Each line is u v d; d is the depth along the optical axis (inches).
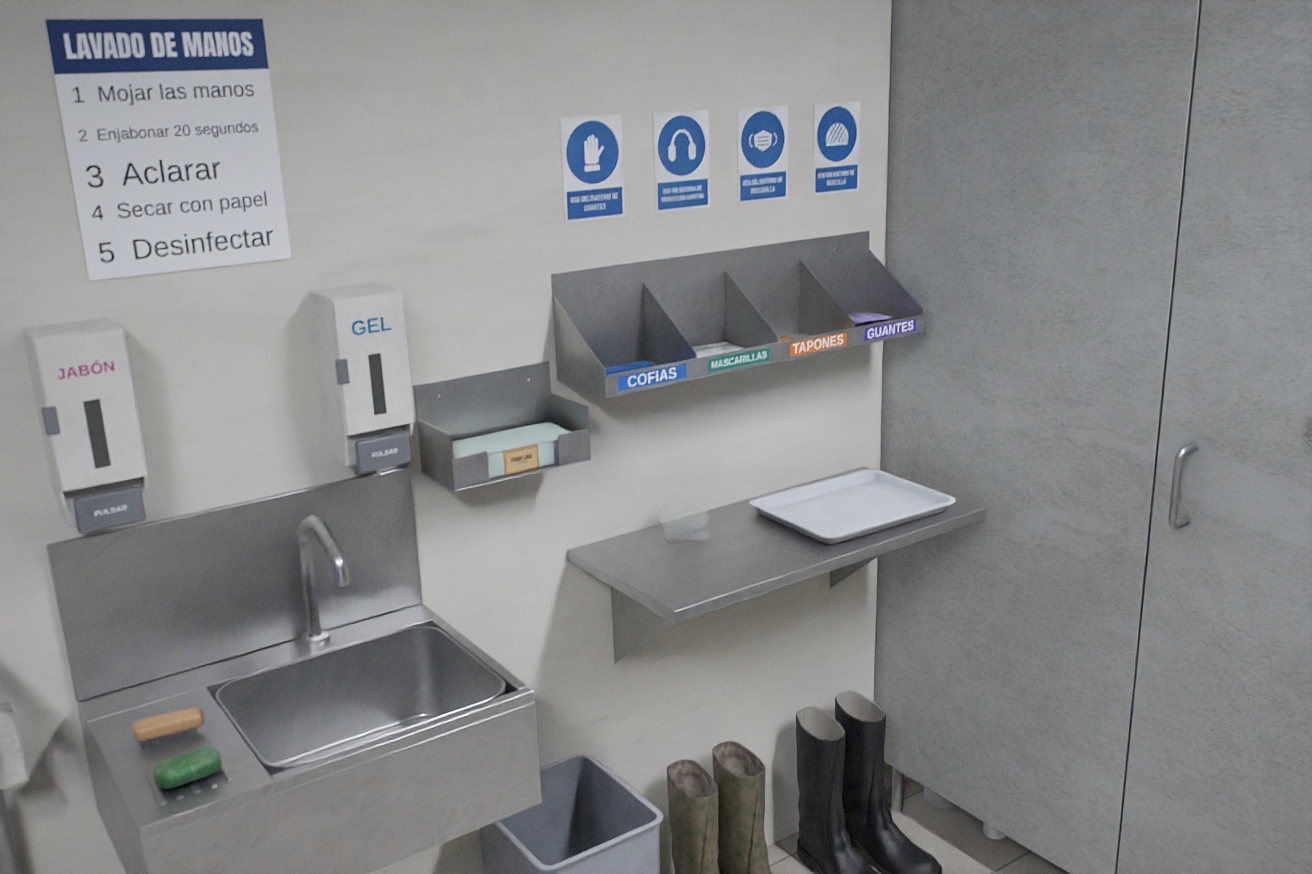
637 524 95.89
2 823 70.43
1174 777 90.79
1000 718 104.33
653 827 86.40
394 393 76.80
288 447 77.87
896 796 117.83
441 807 71.06
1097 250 87.41
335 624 82.13
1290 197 75.33
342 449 77.33
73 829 75.46
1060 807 100.67
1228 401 81.36
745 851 102.49
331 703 79.55
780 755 111.87
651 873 87.42
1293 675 81.35
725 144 92.42
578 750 97.68
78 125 66.61
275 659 78.01
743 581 85.66
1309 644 80.00
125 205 68.91
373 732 81.46
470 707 71.32
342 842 67.71
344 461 77.46
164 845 61.68
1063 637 96.91
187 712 69.08
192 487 74.89
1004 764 105.00
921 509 95.57
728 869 104.21
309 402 78.00
